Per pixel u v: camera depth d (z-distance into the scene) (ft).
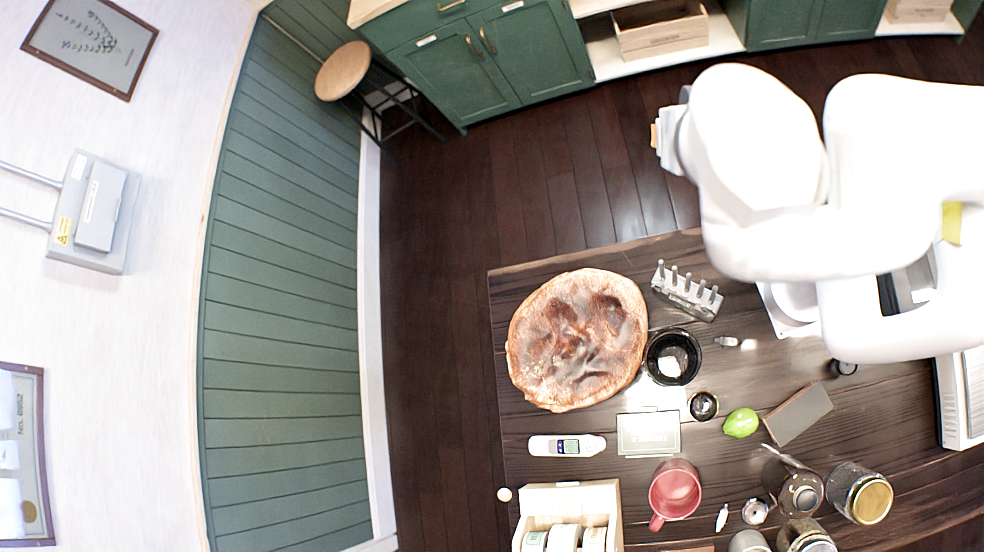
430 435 6.178
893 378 1.731
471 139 6.889
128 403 2.994
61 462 2.207
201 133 4.173
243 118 4.770
